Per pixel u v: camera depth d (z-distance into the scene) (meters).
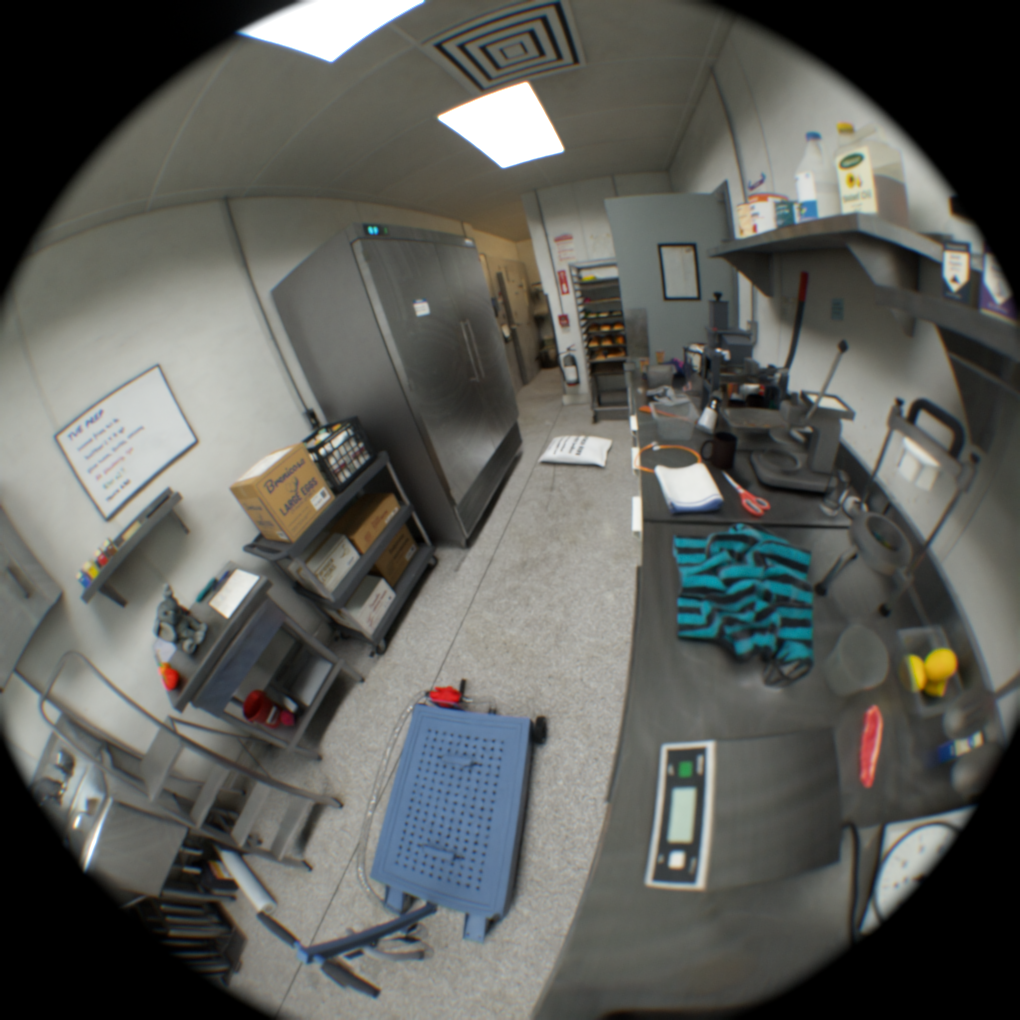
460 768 0.939
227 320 1.001
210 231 0.701
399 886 0.558
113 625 0.572
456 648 1.584
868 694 0.244
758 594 0.441
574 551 1.938
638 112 0.783
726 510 0.683
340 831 0.834
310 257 1.004
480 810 0.797
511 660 1.461
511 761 0.933
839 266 0.405
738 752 0.261
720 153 0.710
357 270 1.029
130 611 0.664
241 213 0.805
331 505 1.272
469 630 1.660
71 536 0.421
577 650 1.417
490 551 2.126
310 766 1.105
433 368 1.553
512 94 0.658
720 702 0.371
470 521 2.087
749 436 0.811
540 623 1.594
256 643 0.905
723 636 0.450
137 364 0.626
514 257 4.860
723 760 0.262
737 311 1.343
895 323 0.280
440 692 1.205
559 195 2.207
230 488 1.054
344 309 1.181
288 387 1.454
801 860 0.108
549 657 1.426
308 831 0.814
